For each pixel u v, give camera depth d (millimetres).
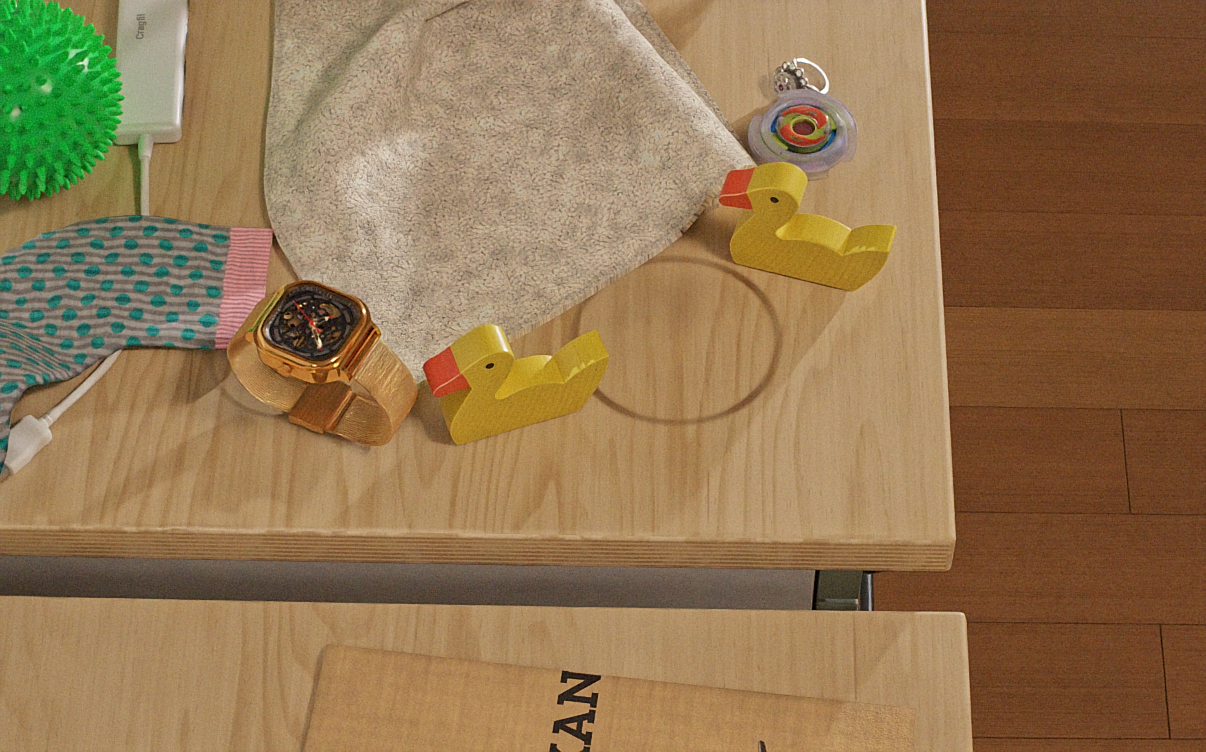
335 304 1256
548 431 1292
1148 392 2216
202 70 1409
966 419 2203
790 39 1419
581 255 1340
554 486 1276
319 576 1313
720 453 1285
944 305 2262
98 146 1340
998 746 2048
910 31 1422
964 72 2394
